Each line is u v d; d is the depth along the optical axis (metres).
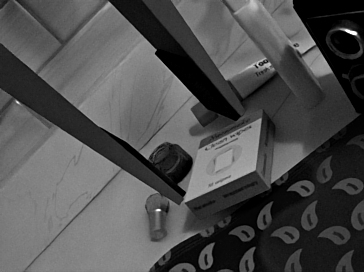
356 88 0.410
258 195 0.480
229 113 0.189
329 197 0.426
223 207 0.475
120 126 0.638
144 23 0.168
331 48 0.390
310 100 0.504
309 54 0.563
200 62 0.172
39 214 0.638
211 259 0.464
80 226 0.638
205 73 0.175
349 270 0.373
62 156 0.625
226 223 0.483
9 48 0.585
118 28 0.621
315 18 0.391
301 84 0.494
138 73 0.625
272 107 0.548
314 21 0.394
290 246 0.421
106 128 0.633
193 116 0.631
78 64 0.618
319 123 0.490
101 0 0.604
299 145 0.489
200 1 0.623
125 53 0.622
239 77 0.575
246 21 0.455
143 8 0.156
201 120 0.578
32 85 0.139
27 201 0.627
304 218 0.430
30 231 0.641
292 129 0.509
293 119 0.517
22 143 0.625
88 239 0.611
